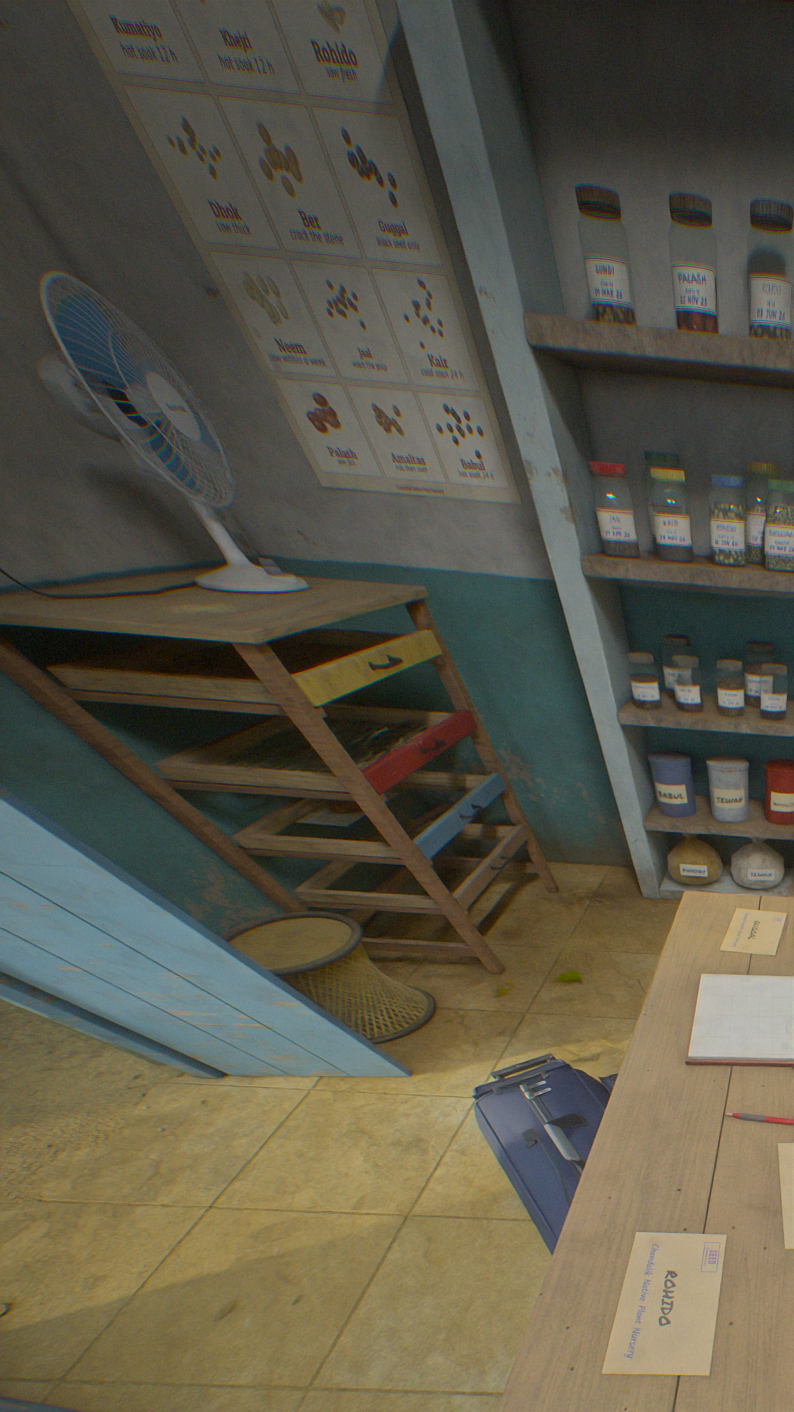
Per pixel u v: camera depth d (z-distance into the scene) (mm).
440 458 1195
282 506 1277
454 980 1729
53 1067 1409
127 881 792
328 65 818
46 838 715
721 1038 637
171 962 964
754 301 944
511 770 1890
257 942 1279
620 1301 444
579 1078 1155
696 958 769
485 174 775
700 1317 439
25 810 682
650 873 2008
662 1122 572
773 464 1131
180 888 1251
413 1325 1042
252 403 1131
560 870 2235
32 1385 940
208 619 908
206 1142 1281
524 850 2221
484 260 839
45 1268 1070
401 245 955
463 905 1516
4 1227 1119
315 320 1031
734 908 864
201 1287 1064
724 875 2184
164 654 1121
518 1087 1101
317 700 1013
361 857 1353
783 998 694
